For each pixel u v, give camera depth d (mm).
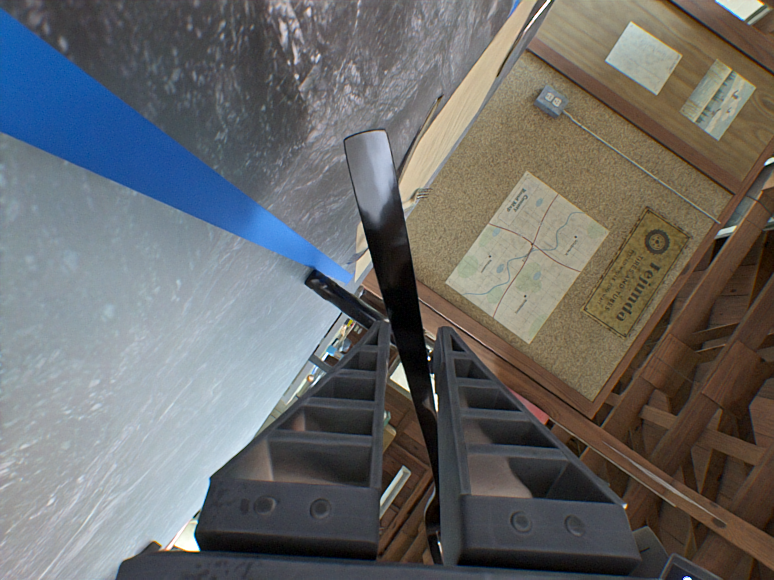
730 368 2605
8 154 70
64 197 85
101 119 81
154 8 77
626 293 2176
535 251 2172
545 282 2170
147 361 172
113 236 106
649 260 2181
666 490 2174
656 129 2178
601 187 2186
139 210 109
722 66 2210
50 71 68
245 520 107
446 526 130
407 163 416
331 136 198
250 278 223
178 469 377
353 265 590
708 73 2207
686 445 2601
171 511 504
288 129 155
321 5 124
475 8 292
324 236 316
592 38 2201
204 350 229
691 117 2201
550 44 2197
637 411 3213
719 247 4492
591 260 2178
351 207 337
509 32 514
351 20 146
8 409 112
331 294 352
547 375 2143
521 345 2163
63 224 89
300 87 143
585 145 2189
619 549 109
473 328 2141
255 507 108
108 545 318
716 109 2204
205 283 175
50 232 88
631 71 2200
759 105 2210
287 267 276
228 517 107
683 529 4086
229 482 113
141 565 93
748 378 2605
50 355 113
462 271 2163
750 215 3259
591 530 111
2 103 64
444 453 142
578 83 2176
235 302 225
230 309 225
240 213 162
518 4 449
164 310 157
